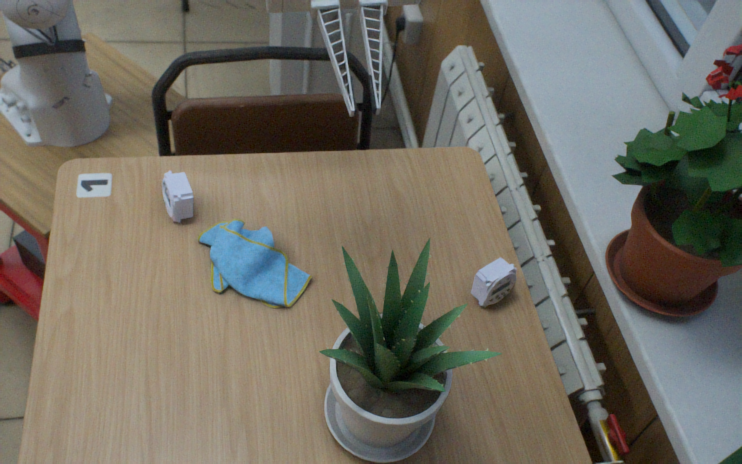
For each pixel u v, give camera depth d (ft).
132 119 4.877
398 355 2.667
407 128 7.292
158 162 3.977
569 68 4.191
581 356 3.704
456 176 4.166
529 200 4.304
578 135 3.846
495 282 3.499
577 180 3.638
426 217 3.949
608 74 4.193
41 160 4.569
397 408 2.833
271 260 3.608
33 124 4.619
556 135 3.828
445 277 3.712
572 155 3.747
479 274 3.539
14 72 4.594
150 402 3.131
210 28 8.682
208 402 3.157
